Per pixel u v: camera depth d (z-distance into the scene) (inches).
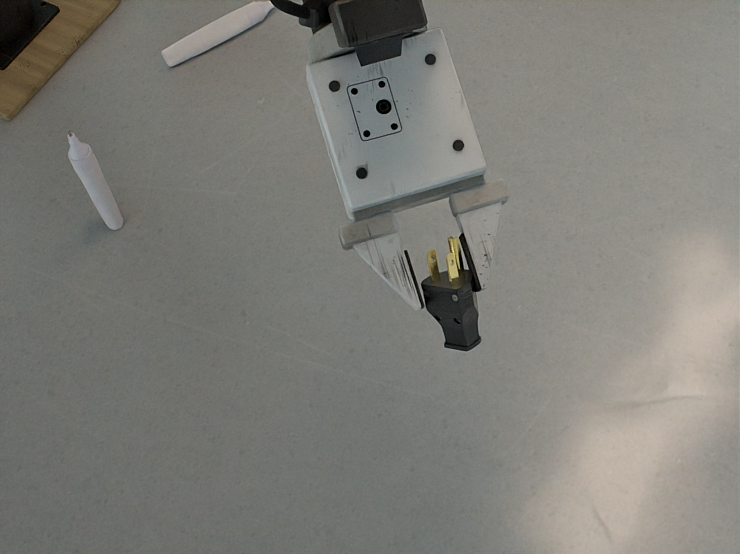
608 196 43.17
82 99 46.99
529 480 38.18
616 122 44.73
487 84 45.99
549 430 38.96
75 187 44.93
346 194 30.13
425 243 42.71
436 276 30.61
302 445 39.26
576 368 39.97
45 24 48.48
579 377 39.81
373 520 37.86
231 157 45.11
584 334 40.56
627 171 43.64
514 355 40.35
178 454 39.38
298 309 41.75
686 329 40.40
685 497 37.56
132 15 48.99
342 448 39.12
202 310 41.98
